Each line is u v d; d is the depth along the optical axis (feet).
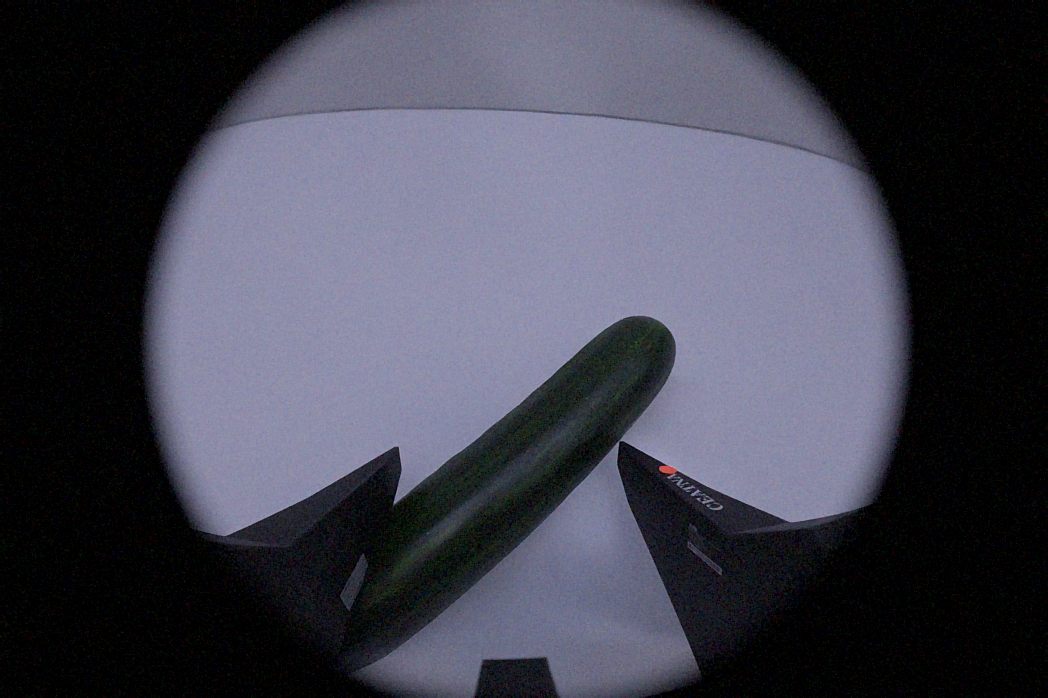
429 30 0.800
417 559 0.291
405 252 0.669
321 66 0.905
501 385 0.517
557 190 0.757
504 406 0.500
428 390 0.516
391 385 0.522
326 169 0.847
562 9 0.717
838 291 0.596
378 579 0.283
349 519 0.270
